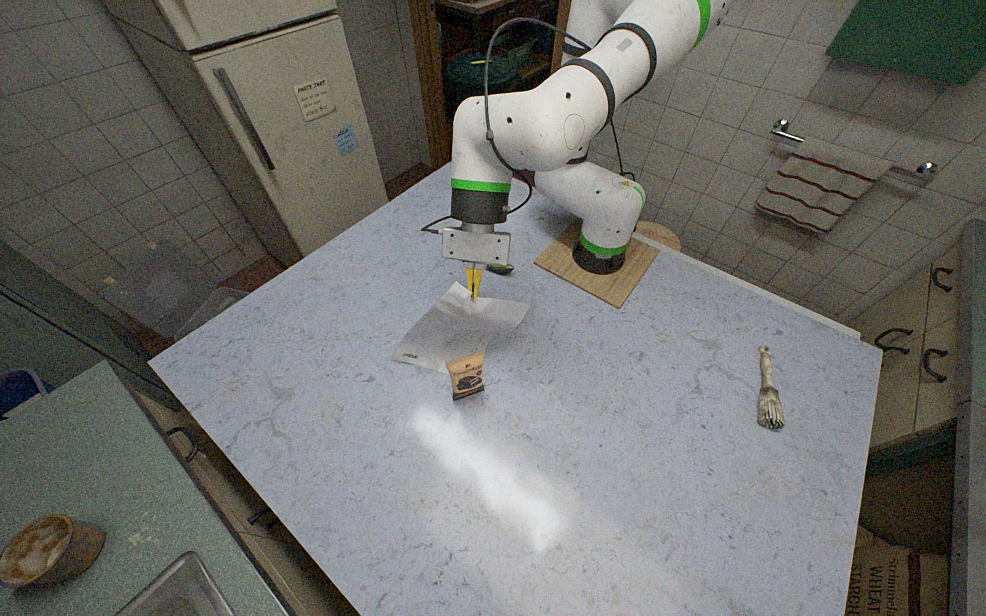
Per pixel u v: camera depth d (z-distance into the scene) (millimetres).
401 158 2775
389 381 865
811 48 1215
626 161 1861
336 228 1851
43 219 1480
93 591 615
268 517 1009
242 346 919
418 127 2704
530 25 3635
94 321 1501
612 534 684
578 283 1039
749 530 690
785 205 1463
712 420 816
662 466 757
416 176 2834
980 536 674
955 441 848
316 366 887
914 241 1356
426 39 2202
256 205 1741
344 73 1493
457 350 904
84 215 1568
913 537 1180
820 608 623
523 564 656
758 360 908
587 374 881
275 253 2173
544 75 3965
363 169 1799
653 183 1845
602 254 1012
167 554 647
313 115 1479
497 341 934
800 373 887
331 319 970
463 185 596
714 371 888
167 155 1684
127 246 1738
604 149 1896
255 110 1314
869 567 1075
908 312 1294
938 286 1180
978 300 1008
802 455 773
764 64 1311
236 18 1148
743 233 1722
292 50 1310
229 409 821
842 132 1294
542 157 488
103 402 812
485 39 3688
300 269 1076
